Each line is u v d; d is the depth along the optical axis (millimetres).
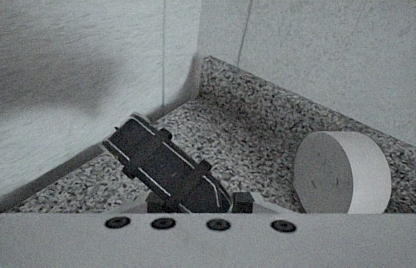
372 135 300
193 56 423
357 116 317
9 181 266
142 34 313
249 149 358
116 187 284
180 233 77
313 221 85
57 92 261
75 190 275
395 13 248
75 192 273
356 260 65
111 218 85
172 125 375
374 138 299
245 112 397
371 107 303
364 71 289
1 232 76
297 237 75
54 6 220
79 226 80
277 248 70
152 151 119
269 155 354
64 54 247
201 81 421
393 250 70
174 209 110
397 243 73
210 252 68
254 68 371
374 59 277
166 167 118
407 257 67
